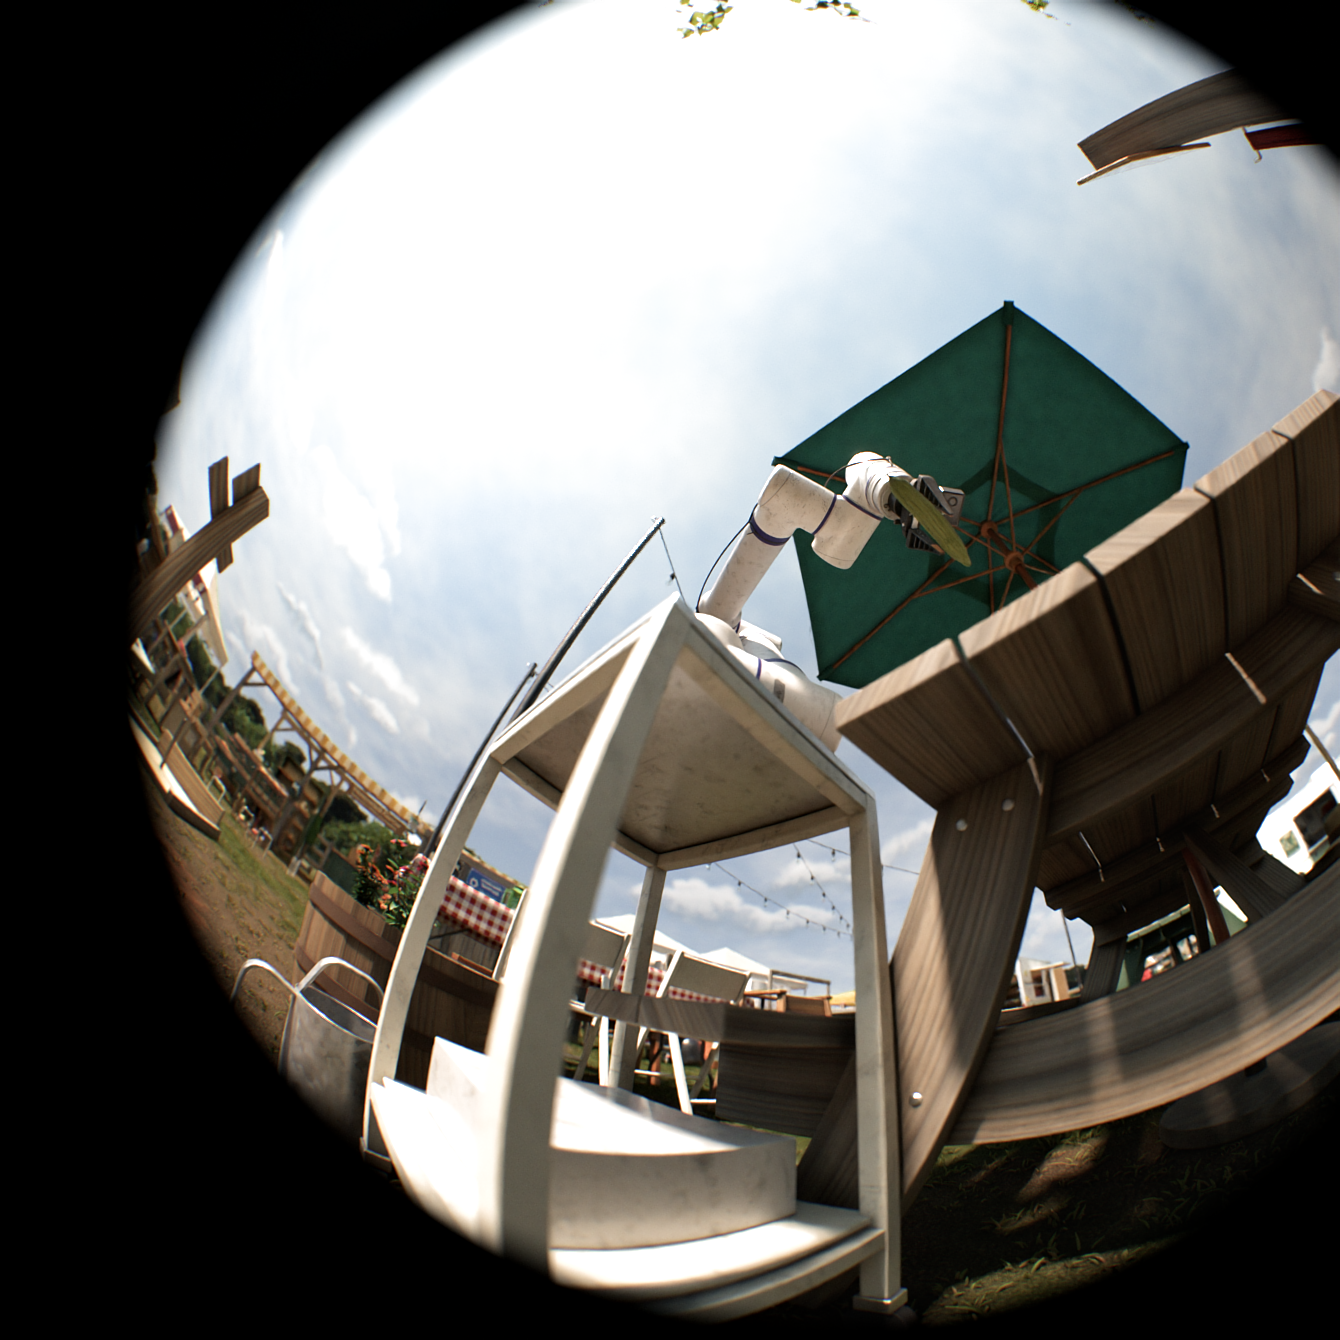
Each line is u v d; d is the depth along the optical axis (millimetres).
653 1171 109
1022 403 1561
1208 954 205
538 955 133
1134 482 1698
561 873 171
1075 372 1364
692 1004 277
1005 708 412
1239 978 164
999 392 1543
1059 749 458
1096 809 396
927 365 1393
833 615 2109
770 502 844
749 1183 140
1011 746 450
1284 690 296
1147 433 1485
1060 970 10274
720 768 517
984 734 435
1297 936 143
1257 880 307
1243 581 316
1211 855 462
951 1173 404
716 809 578
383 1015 147
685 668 384
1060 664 379
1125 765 403
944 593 2255
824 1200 165
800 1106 311
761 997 1732
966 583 2254
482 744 2302
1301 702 453
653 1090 1317
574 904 167
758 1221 105
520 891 1603
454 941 2080
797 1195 178
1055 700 408
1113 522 1864
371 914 344
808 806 568
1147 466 1621
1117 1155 238
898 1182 160
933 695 399
